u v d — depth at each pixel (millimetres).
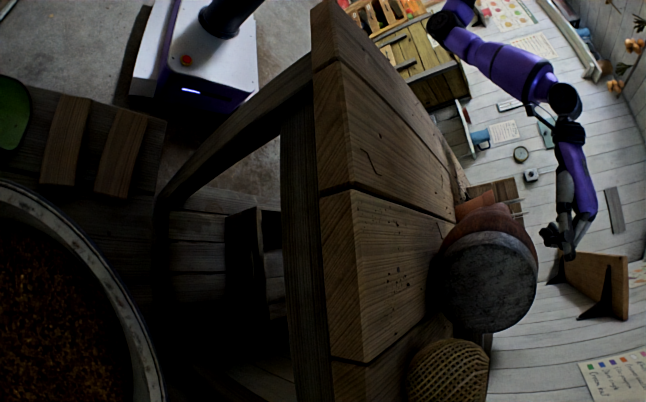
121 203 287
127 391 154
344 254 161
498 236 200
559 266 1033
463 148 1644
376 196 203
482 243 199
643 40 359
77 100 209
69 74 439
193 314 583
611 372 197
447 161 549
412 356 194
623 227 820
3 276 78
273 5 1455
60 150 191
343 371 148
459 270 216
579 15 857
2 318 64
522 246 189
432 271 277
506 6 1359
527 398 278
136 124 295
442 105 1722
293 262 258
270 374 584
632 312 332
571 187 340
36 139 168
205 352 575
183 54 601
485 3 1489
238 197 795
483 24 1495
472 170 1589
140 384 152
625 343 243
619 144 855
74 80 461
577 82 1046
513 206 690
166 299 686
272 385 517
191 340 554
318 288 232
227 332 651
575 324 477
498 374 406
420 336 216
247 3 615
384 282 173
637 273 560
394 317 177
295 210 266
